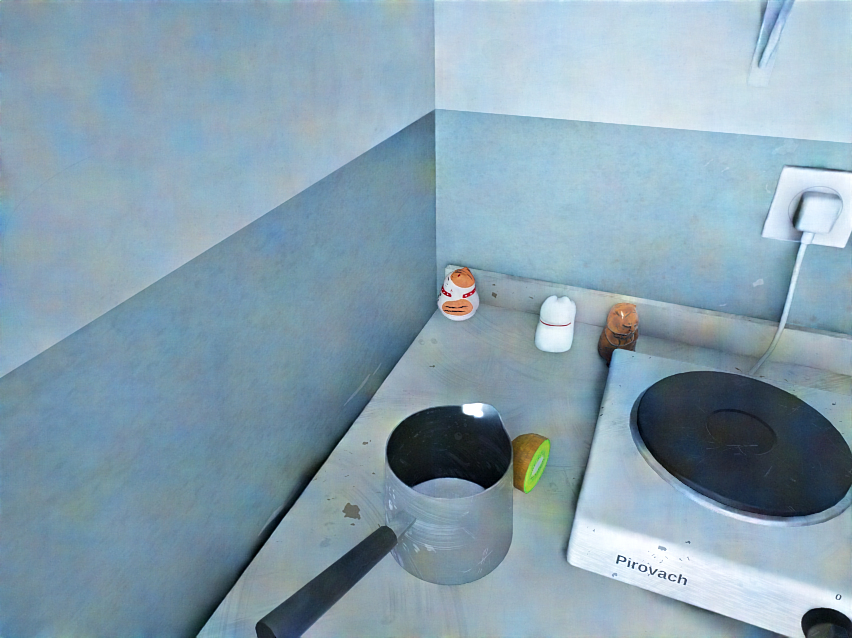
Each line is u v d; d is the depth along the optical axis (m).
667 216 0.702
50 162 0.290
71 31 0.287
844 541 0.444
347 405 0.672
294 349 0.539
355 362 0.669
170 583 0.439
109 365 0.347
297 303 0.528
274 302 0.494
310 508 0.548
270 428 0.527
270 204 0.463
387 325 0.736
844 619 0.402
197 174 0.384
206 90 0.376
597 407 0.661
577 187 0.726
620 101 0.657
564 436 0.623
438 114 0.745
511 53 0.674
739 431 0.531
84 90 0.299
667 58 0.618
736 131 0.629
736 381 0.588
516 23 0.656
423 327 0.868
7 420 0.295
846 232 0.631
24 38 0.267
